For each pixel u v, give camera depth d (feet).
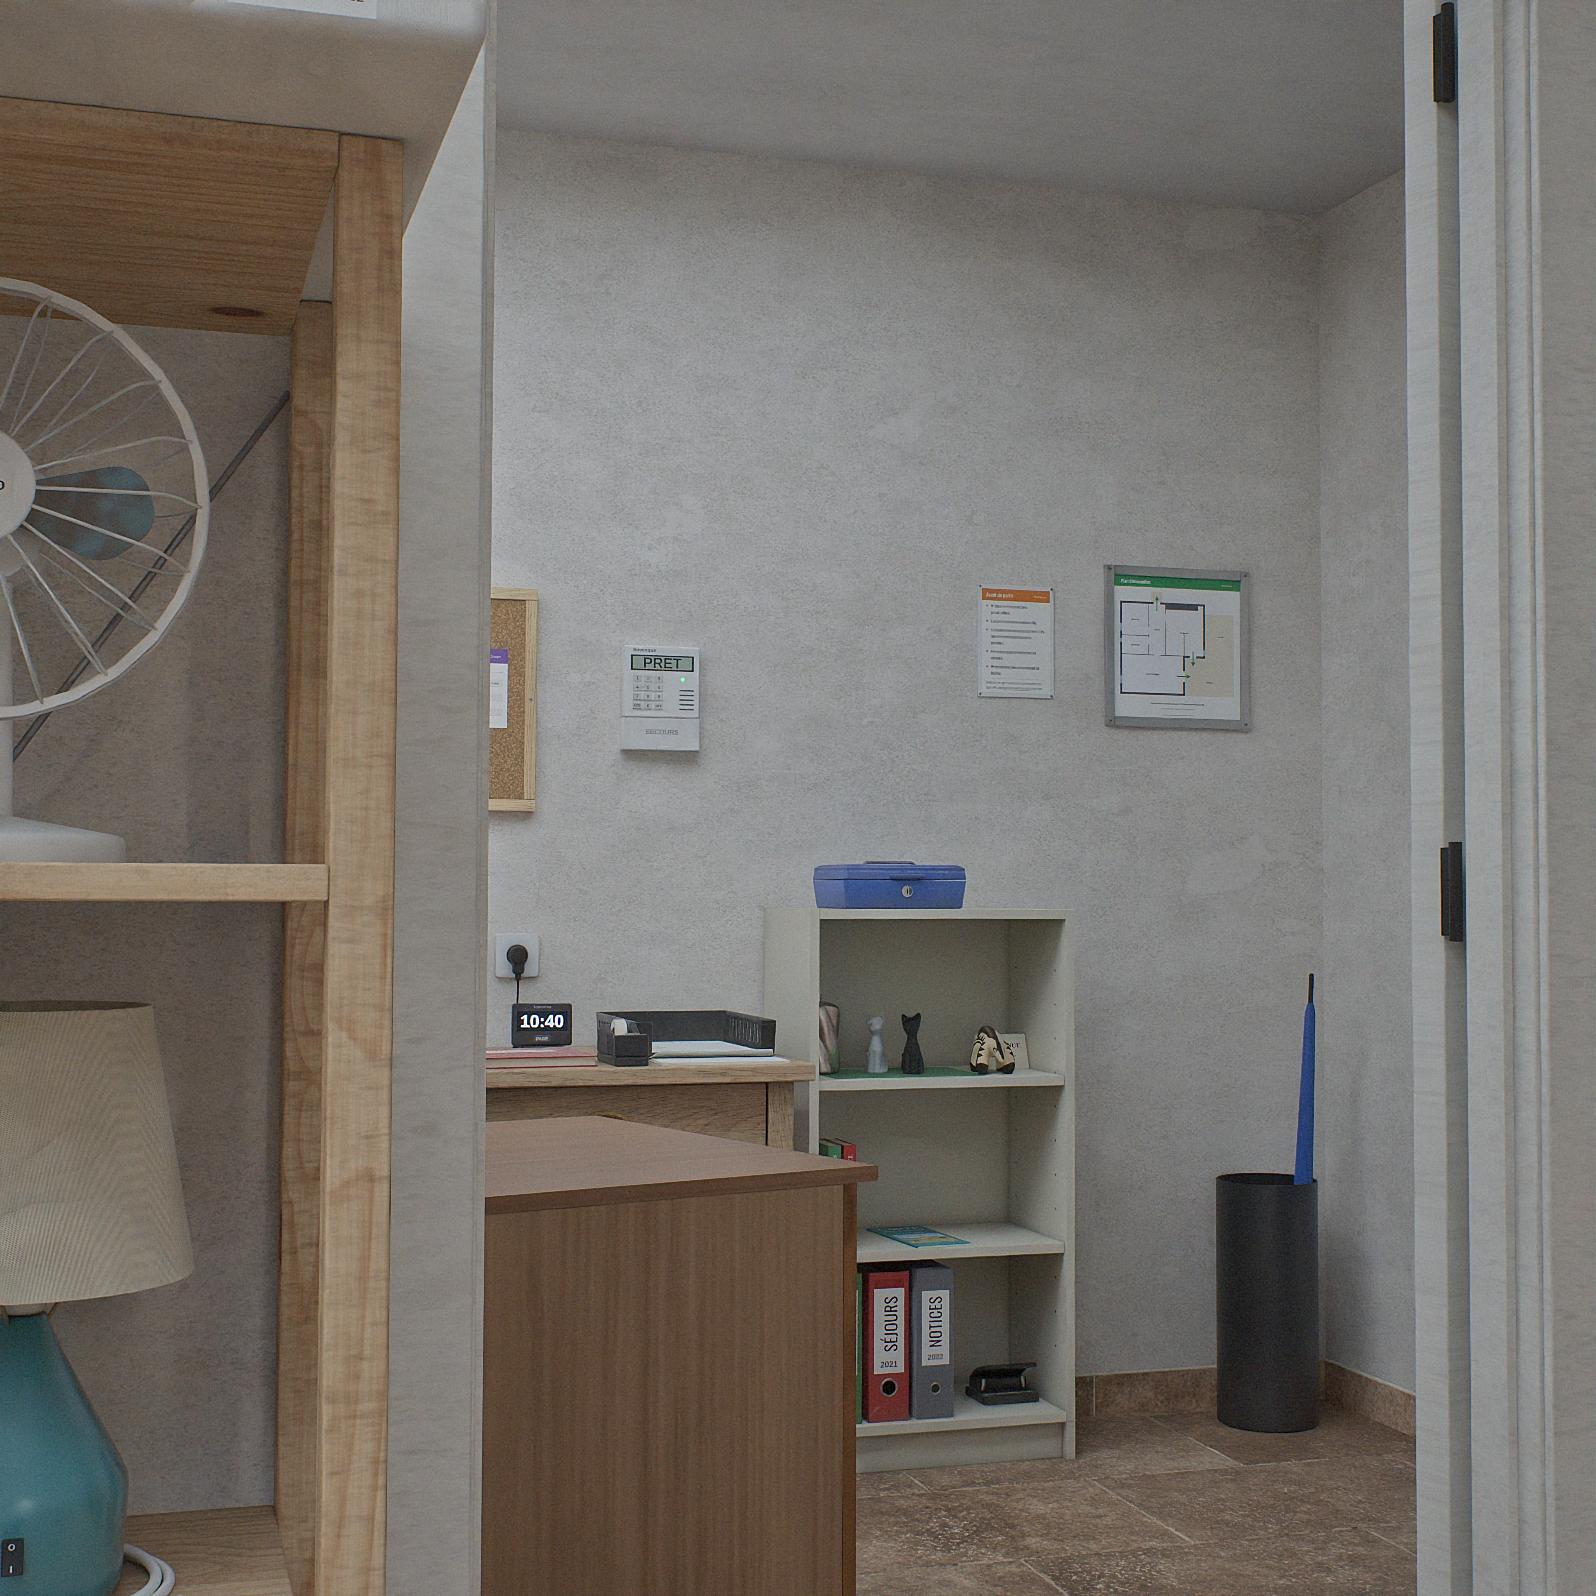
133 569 5.038
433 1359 5.126
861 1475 12.952
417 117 3.850
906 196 14.463
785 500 14.126
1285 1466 13.193
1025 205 14.715
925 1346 13.155
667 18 11.944
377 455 3.914
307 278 4.860
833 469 14.232
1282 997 15.040
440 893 5.176
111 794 5.003
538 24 12.033
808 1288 8.681
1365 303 14.768
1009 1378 13.729
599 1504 8.127
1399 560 14.317
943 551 14.436
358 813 3.878
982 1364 14.173
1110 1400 14.498
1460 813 6.585
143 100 3.772
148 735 5.033
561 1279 8.071
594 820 13.668
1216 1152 14.843
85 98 3.763
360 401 3.909
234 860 5.078
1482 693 6.361
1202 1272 14.775
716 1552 8.402
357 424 3.906
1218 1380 14.316
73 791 4.979
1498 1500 6.167
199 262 4.512
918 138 13.821
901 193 14.453
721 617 13.967
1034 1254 13.849
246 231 4.299
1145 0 11.680
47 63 3.605
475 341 5.256
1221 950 14.917
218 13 3.425
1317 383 15.321
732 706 13.964
